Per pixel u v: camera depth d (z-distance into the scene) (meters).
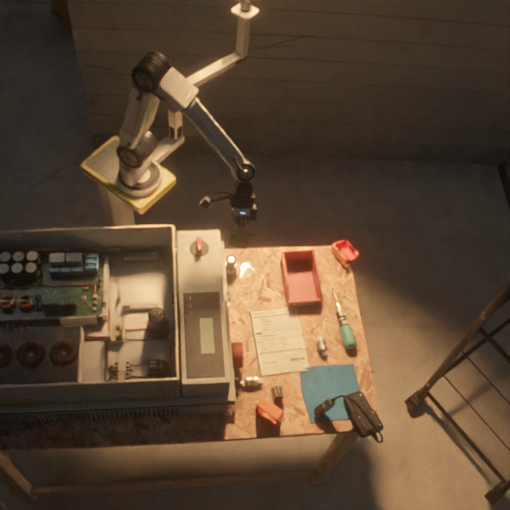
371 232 3.186
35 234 1.815
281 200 3.250
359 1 2.604
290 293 2.042
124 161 1.849
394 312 2.957
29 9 3.912
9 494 2.414
